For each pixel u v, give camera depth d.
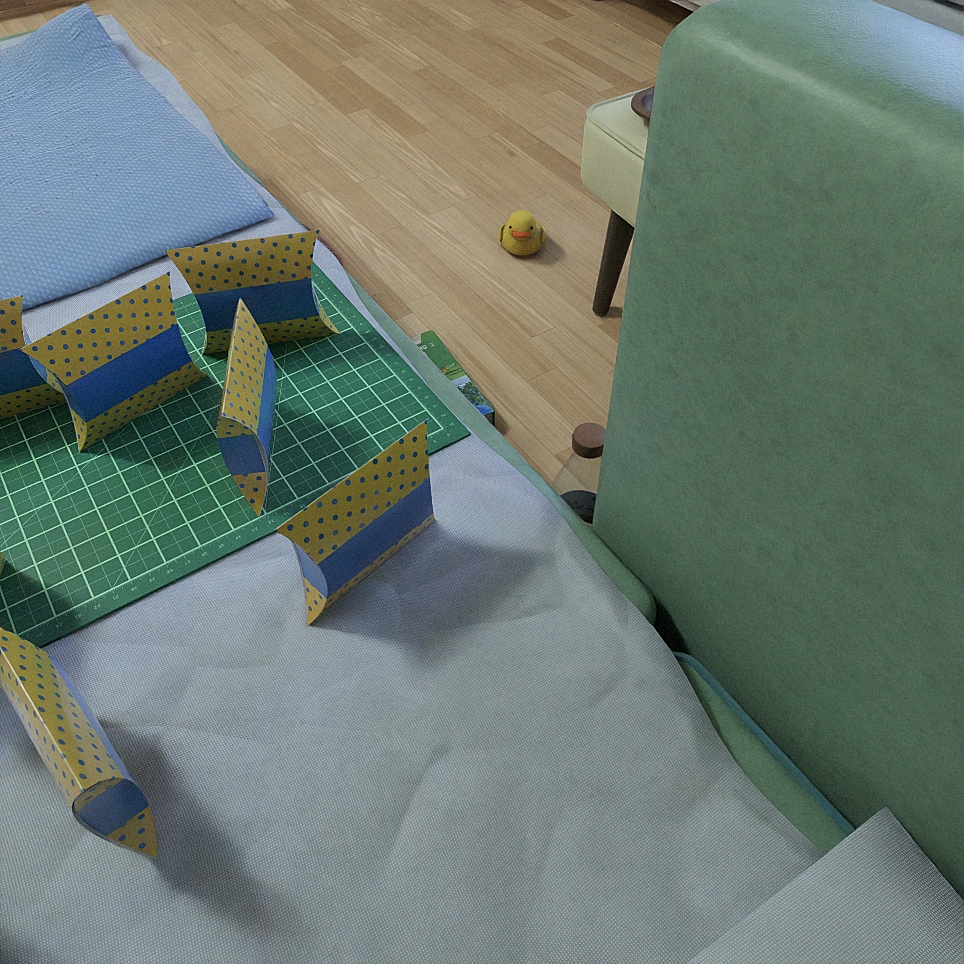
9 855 0.455
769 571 0.461
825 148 0.317
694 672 0.544
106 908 0.437
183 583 0.570
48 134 0.955
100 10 1.937
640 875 0.456
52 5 1.951
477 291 1.231
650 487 0.532
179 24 1.879
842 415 0.365
